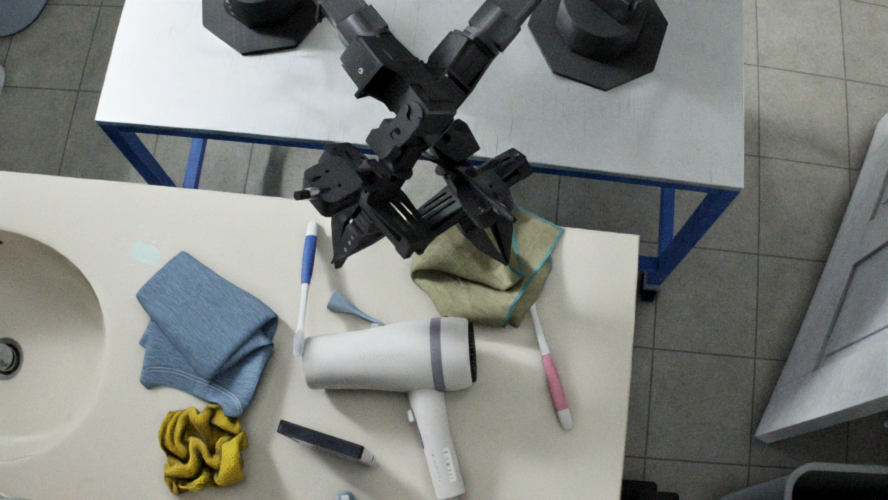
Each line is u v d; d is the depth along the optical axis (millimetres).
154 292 1186
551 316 1199
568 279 1211
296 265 1218
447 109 970
